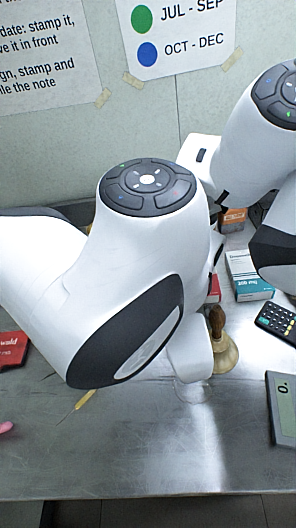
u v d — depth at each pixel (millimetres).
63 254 204
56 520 1022
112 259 173
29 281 196
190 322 330
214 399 453
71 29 498
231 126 256
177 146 666
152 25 496
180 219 171
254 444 404
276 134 215
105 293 173
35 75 550
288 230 237
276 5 479
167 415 447
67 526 1006
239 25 499
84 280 177
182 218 171
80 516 1020
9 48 517
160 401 463
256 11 485
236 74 556
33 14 482
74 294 177
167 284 192
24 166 698
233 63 541
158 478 395
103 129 633
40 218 237
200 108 603
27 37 505
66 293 182
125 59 534
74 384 183
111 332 170
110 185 181
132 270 175
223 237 330
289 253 226
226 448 406
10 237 214
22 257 207
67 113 606
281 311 527
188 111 607
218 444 411
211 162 340
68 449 437
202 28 500
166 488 386
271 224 259
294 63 217
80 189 752
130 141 655
